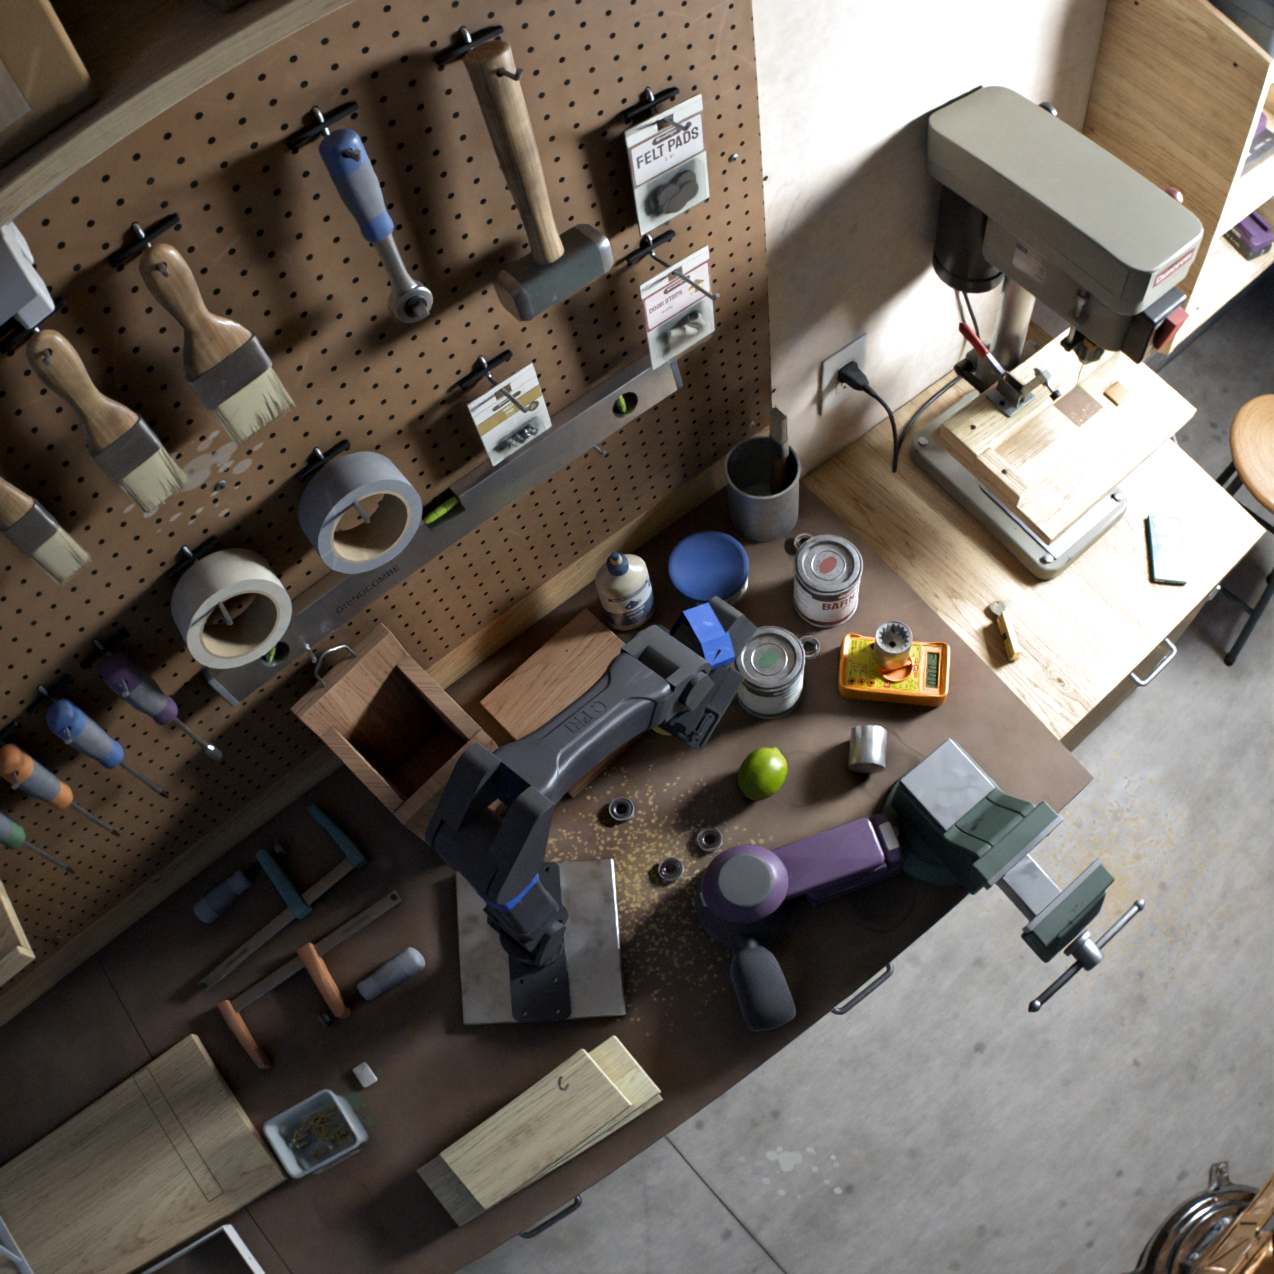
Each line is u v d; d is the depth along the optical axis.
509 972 1.276
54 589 0.855
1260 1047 1.890
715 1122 2.003
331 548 0.974
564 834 1.363
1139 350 1.178
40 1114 1.260
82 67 0.369
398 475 0.981
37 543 0.757
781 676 1.314
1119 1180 1.828
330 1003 1.278
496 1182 1.136
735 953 1.237
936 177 1.231
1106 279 1.095
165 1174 1.199
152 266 0.664
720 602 1.112
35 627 0.869
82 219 0.622
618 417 1.188
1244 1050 1.895
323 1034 1.285
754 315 1.250
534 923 1.133
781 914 1.243
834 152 1.145
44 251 0.618
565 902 1.315
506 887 0.934
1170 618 1.569
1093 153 1.130
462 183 0.829
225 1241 1.172
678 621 1.126
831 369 1.525
